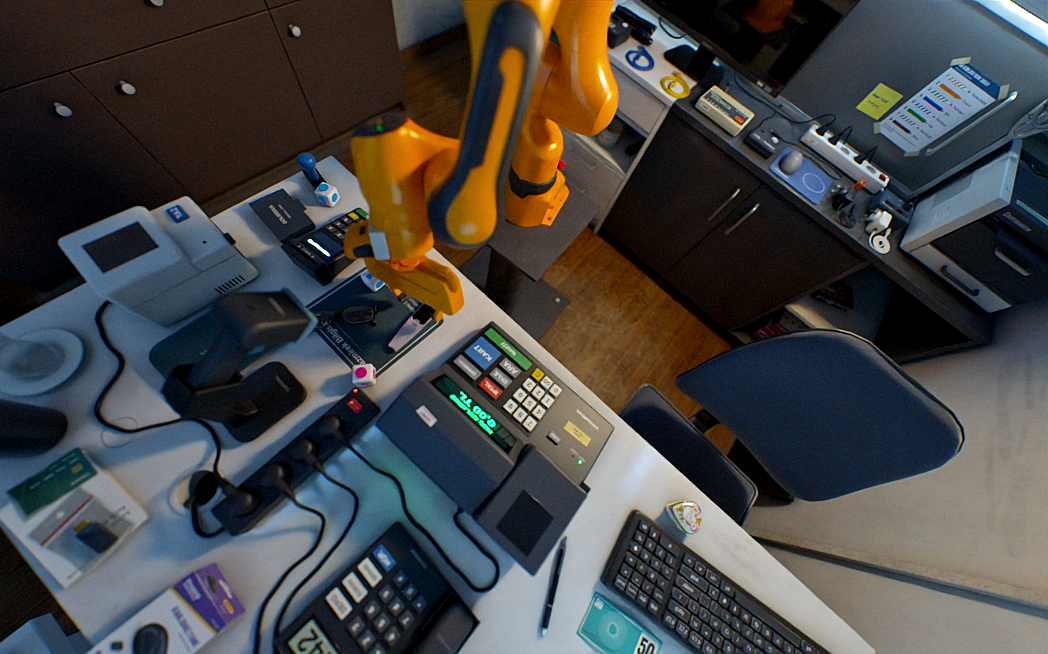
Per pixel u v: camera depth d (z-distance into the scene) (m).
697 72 1.208
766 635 0.579
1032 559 0.657
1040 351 0.905
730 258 1.383
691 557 0.602
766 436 0.817
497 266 1.152
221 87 1.190
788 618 0.614
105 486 0.497
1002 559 0.688
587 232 1.797
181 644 0.429
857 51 1.043
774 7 1.006
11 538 0.466
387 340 0.658
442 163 0.437
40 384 0.523
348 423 0.556
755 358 0.729
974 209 0.920
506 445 0.537
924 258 1.049
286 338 0.452
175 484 0.518
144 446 0.529
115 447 0.522
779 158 1.132
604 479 0.641
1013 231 0.910
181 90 1.118
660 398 1.038
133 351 0.572
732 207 1.245
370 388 0.621
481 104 0.353
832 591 0.887
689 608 0.569
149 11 0.957
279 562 0.510
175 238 0.545
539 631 0.539
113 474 0.510
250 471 0.543
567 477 0.521
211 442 0.547
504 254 0.889
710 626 0.571
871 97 1.085
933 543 0.794
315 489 0.551
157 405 0.551
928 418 0.598
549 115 0.656
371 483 0.568
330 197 0.714
